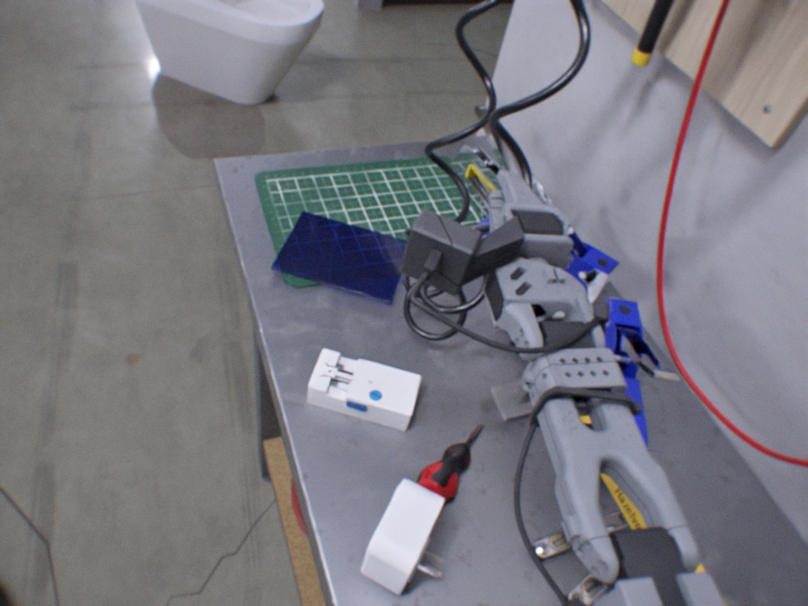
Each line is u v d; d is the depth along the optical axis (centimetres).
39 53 258.0
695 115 65.3
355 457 60.3
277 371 65.5
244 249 76.4
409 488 51.0
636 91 72.6
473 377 68.5
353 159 91.4
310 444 60.5
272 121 249.4
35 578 130.3
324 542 54.6
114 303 179.7
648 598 29.3
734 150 61.7
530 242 42.8
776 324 60.5
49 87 243.5
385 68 289.5
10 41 260.8
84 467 147.1
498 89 100.5
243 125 244.8
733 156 61.9
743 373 65.0
